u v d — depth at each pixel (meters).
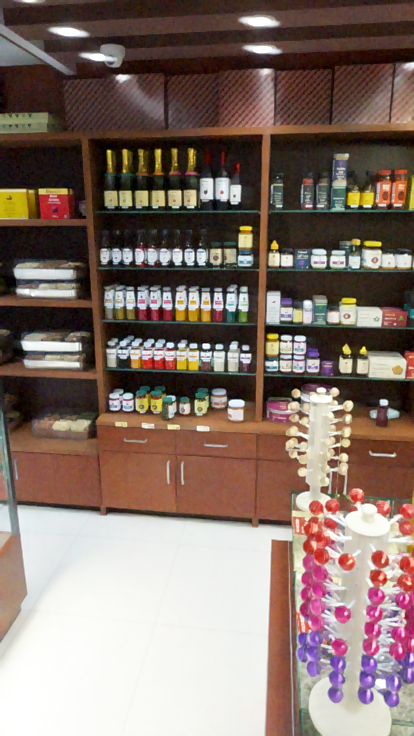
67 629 2.386
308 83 2.752
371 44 2.445
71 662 2.212
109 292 3.009
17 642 2.316
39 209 3.193
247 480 3.039
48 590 2.632
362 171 2.881
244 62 2.822
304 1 2.005
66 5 2.124
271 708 1.224
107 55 2.450
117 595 2.595
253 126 2.791
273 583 1.633
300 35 2.377
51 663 2.207
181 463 3.068
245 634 2.353
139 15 2.097
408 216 2.913
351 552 0.876
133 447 3.083
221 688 2.088
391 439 2.844
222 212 3.047
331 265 2.788
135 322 3.310
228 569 2.778
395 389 3.198
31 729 1.927
